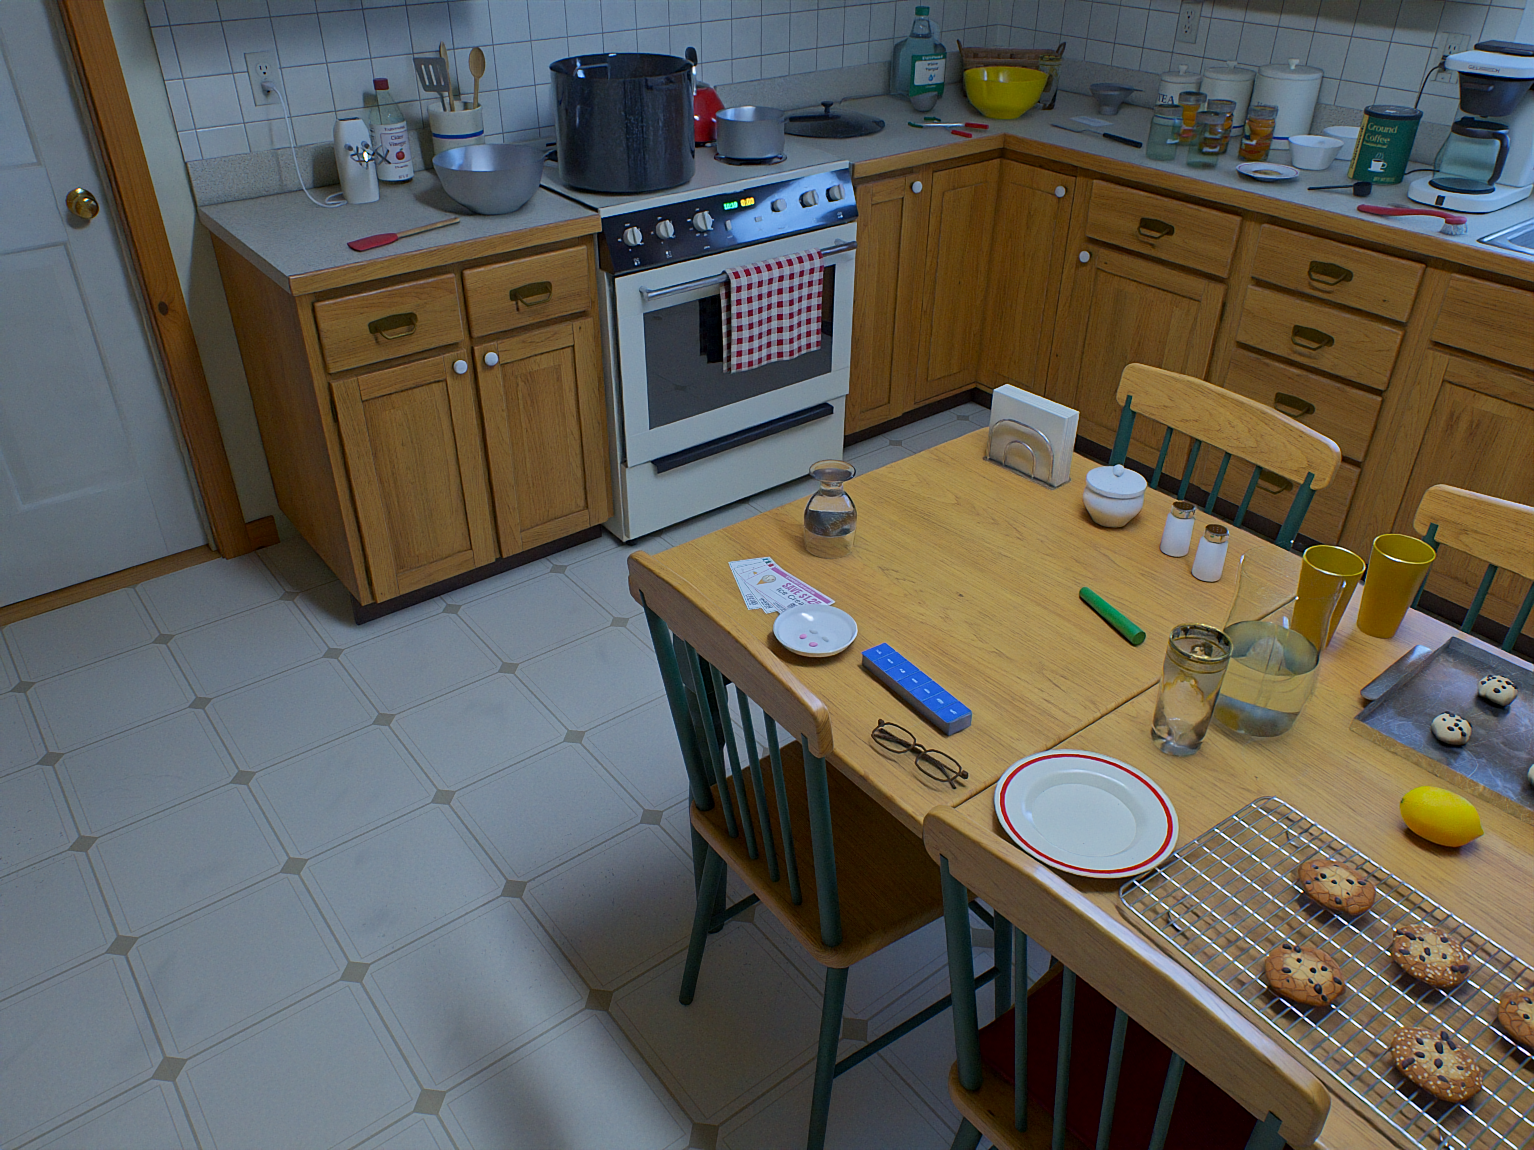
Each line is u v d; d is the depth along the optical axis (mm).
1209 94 3296
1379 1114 983
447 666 2744
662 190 2814
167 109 2605
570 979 2008
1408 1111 1001
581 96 2649
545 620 2902
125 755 2482
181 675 2713
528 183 2620
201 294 2817
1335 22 3144
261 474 3102
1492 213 2691
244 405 2996
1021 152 3388
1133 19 3608
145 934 2086
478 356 2656
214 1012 1951
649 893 2168
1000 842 1046
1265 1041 881
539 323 2740
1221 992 1102
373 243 2456
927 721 1431
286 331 2506
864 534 1803
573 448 2935
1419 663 1500
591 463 2985
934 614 1622
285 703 2629
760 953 2054
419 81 2908
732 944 2071
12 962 2035
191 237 2749
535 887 2180
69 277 2714
